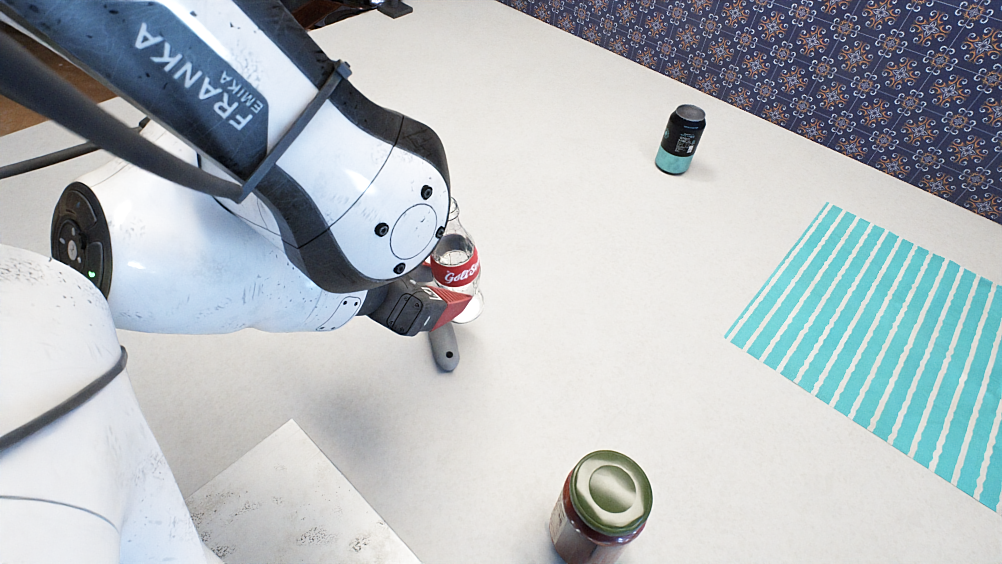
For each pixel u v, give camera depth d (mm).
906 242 826
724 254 784
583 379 630
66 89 76
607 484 429
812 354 672
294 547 479
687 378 640
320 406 586
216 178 150
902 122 889
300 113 208
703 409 613
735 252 788
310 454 535
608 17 1148
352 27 1185
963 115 830
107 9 155
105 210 258
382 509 519
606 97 1056
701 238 804
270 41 191
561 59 1148
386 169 245
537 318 685
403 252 270
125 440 211
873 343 691
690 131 835
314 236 241
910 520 544
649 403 614
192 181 128
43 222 740
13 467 159
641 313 701
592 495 422
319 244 245
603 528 408
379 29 1187
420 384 612
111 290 261
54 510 162
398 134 249
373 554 479
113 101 941
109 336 226
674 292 729
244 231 315
